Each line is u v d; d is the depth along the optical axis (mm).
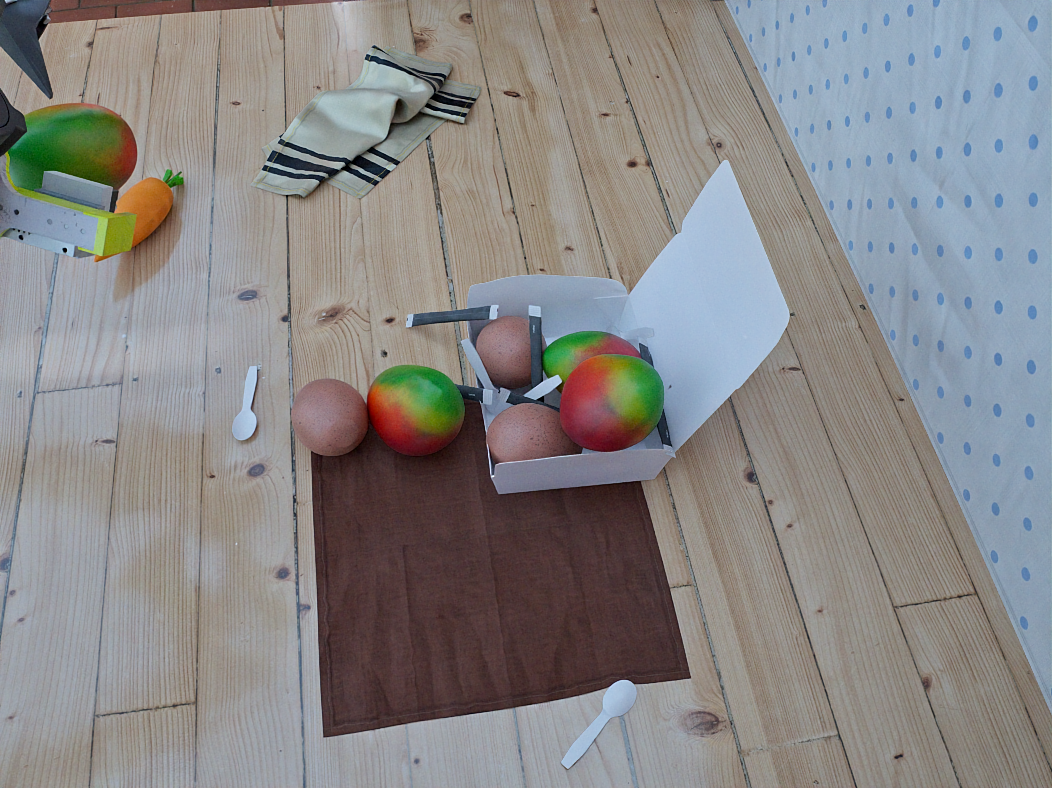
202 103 1019
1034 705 682
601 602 715
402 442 741
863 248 891
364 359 835
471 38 1100
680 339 751
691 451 795
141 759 639
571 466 729
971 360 738
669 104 1046
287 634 693
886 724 671
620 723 666
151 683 668
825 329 874
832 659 698
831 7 898
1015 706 681
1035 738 668
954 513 770
